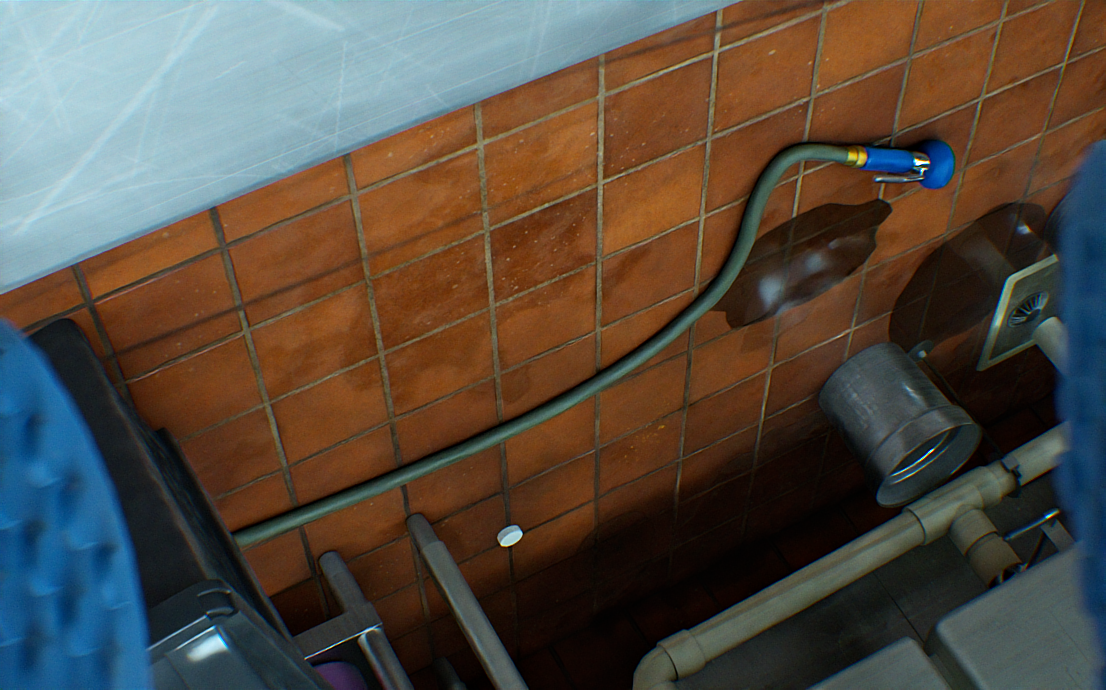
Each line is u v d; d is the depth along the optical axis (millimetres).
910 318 2839
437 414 2335
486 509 2609
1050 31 2369
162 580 1590
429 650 2891
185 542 1619
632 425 2636
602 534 2877
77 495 70
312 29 412
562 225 2145
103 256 1775
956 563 3213
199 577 1588
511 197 2050
